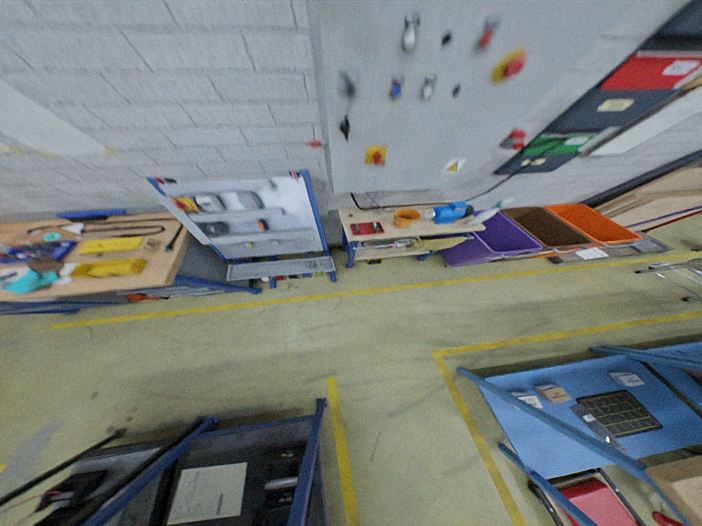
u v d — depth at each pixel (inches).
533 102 17.98
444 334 51.24
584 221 56.34
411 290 59.95
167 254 29.25
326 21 11.34
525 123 27.01
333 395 42.26
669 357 39.39
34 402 40.80
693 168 40.79
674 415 36.13
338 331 51.38
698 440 33.91
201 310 54.72
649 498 33.36
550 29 12.89
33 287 24.47
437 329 52.09
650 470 16.40
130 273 26.32
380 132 19.25
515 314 55.21
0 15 13.10
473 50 13.54
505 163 35.13
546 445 33.24
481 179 39.57
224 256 35.97
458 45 13.16
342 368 45.71
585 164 38.61
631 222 60.34
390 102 16.44
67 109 18.96
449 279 62.85
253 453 31.82
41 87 17.08
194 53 16.07
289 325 52.27
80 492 27.47
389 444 37.33
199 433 34.96
